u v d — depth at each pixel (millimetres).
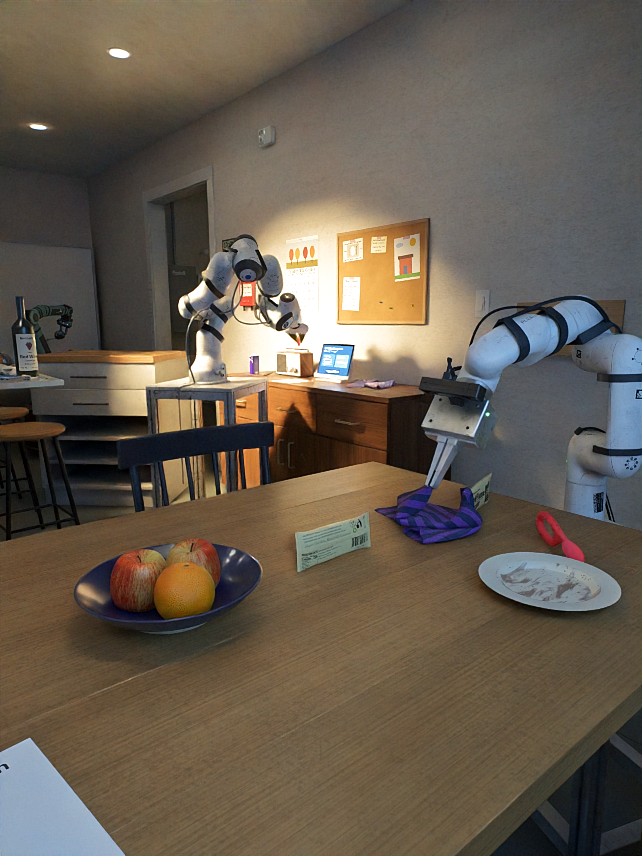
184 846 438
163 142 4501
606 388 2138
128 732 557
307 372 3247
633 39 1937
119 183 5228
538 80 2194
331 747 536
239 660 672
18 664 668
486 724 566
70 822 458
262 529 1089
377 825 455
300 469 2917
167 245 5494
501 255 2398
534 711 585
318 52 3066
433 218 2637
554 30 2128
